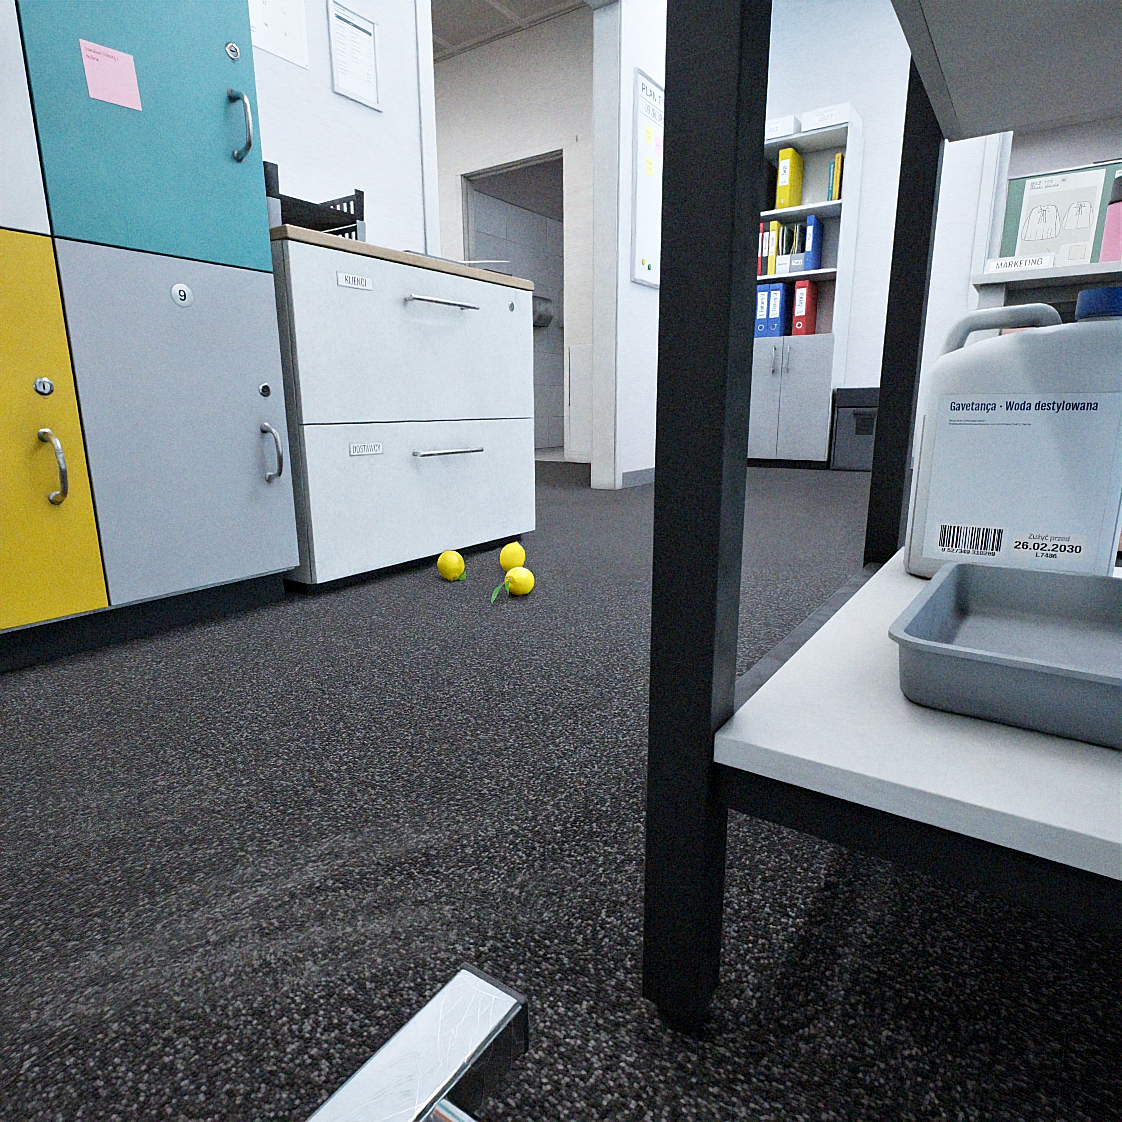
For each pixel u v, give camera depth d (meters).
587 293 4.658
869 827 0.365
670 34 0.339
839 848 0.651
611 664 1.117
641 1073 0.433
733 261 0.345
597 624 1.321
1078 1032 0.459
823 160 4.309
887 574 0.773
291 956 0.527
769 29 0.347
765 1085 0.425
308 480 1.451
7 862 0.639
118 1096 0.421
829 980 0.502
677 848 0.427
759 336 4.433
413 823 0.694
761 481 3.751
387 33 2.020
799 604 1.444
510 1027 0.318
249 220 1.280
